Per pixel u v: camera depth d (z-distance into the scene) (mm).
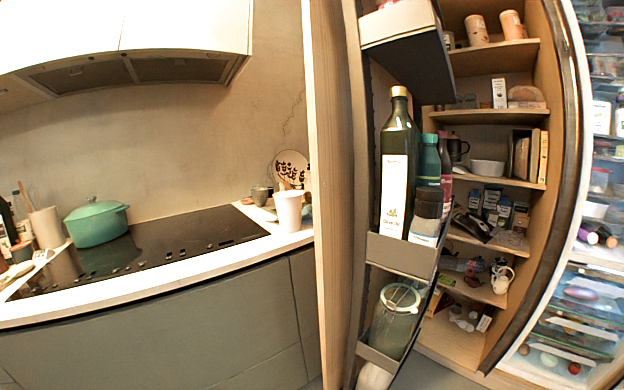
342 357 489
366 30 225
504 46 390
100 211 395
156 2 286
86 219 349
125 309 236
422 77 322
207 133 810
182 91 685
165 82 607
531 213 565
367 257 329
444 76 296
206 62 560
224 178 908
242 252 415
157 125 649
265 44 879
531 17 251
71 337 139
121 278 266
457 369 608
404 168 266
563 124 251
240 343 416
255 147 987
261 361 470
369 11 350
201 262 365
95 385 147
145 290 254
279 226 578
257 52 865
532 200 576
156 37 336
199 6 378
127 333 229
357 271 352
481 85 711
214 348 367
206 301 349
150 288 261
